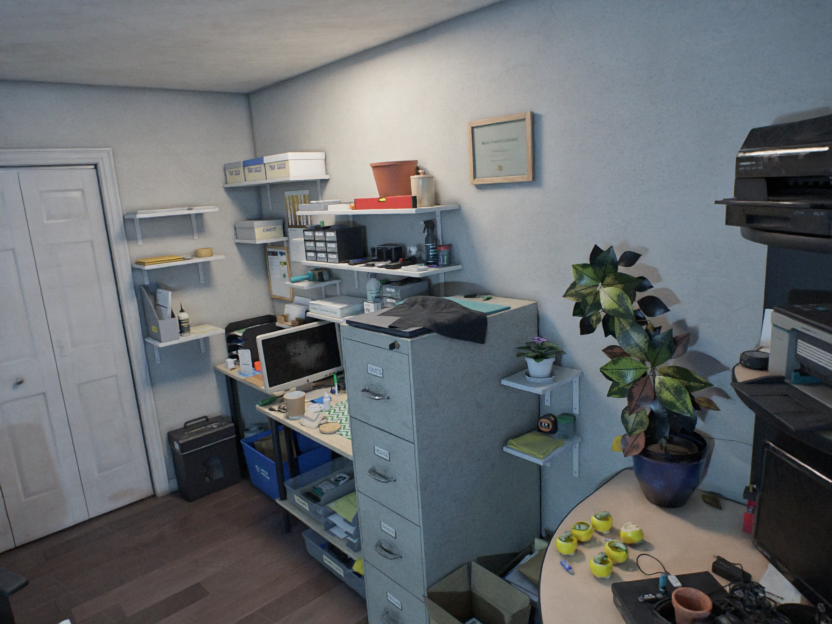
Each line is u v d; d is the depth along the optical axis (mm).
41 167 2913
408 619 2070
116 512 3341
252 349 3511
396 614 2127
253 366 3530
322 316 2926
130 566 2827
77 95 2949
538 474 2337
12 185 2829
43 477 3078
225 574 2727
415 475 1866
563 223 2056
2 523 2967
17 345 2926
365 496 2128
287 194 3443
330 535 2657
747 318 1653
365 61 2688
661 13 1665
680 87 1667
